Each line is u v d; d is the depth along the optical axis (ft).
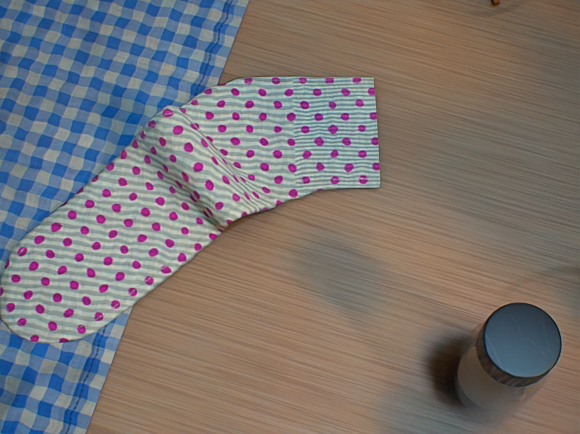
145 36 1.962
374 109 1.897
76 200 1.827
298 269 1.802
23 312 1.753
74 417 1.704
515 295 1.786
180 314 1.772
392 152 1.882
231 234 1.825
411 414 1.712
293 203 1.846
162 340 1.756
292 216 1.837
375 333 1.761
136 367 1.739
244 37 1.967
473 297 1.785
